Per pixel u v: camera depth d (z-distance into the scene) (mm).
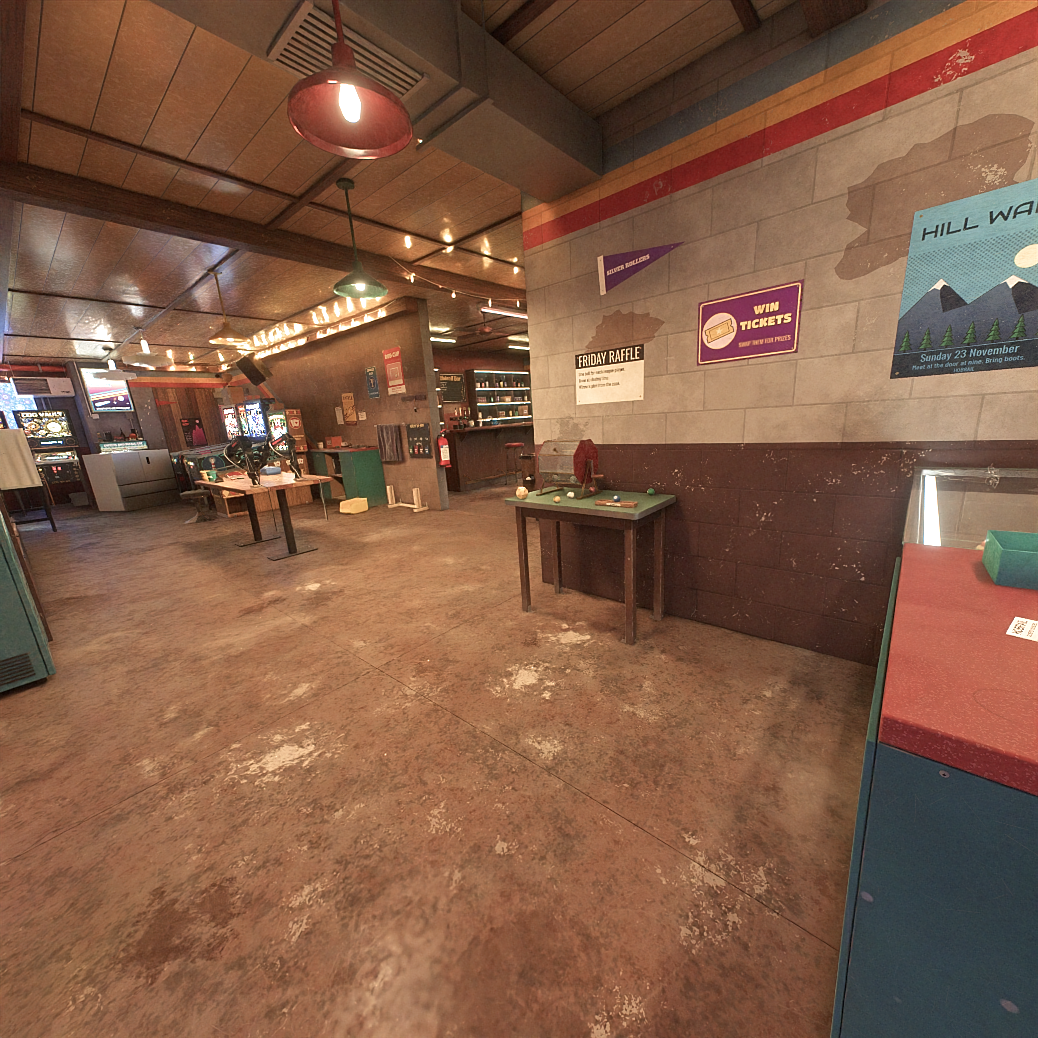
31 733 2048
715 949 1073
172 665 2545
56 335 6530
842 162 1793
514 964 1068
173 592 3718
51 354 7928
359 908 1211
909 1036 515
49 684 2445
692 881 1221
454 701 2043
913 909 481
